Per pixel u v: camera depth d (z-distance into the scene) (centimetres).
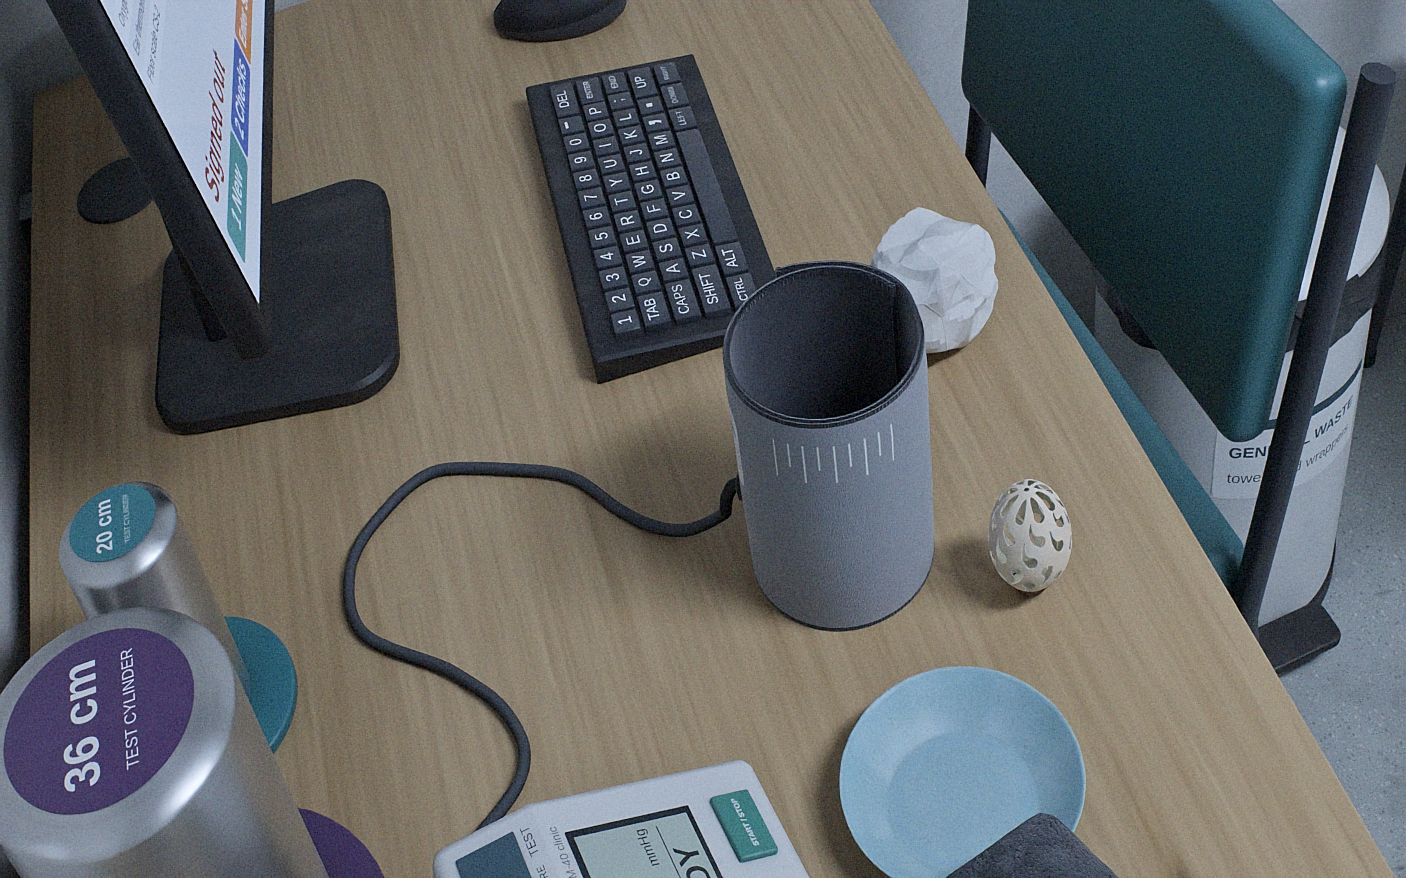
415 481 101.7
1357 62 180.0
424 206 119.3
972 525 94.8
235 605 98.1
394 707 92.1
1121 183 122.8
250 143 98.3
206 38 95.1
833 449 83.0
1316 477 164.1
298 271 114.3
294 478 104.0
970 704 86.2
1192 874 79.6
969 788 83.8
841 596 89.6
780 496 86.1
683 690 90.3
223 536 101.7
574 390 105.7
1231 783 82.4
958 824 82.6
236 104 97.6
